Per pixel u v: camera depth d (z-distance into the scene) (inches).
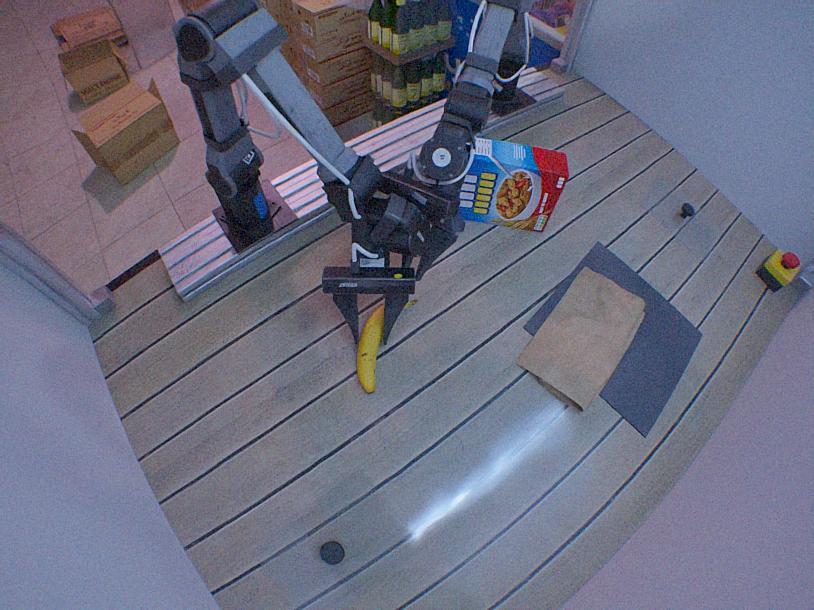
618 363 27.36
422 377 26.89
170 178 71.21
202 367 26.70
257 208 28.04
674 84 33.41
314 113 18.41
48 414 16.59
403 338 27.98
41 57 94.07
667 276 30.76
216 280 29.15
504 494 23.84
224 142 21.84
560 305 29.05
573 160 35.75
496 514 23.32
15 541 11.22
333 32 58.45
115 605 13.11
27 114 82.61
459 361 27.40
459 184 23.58
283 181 31.70
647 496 23.53
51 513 13.10
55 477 14.51
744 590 11.80
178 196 69.20
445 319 28.63
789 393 19.82
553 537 22.64
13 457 12.97
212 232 29.42
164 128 69.85
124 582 14.39
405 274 22.60
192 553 21.50
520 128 37.27
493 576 21.68
